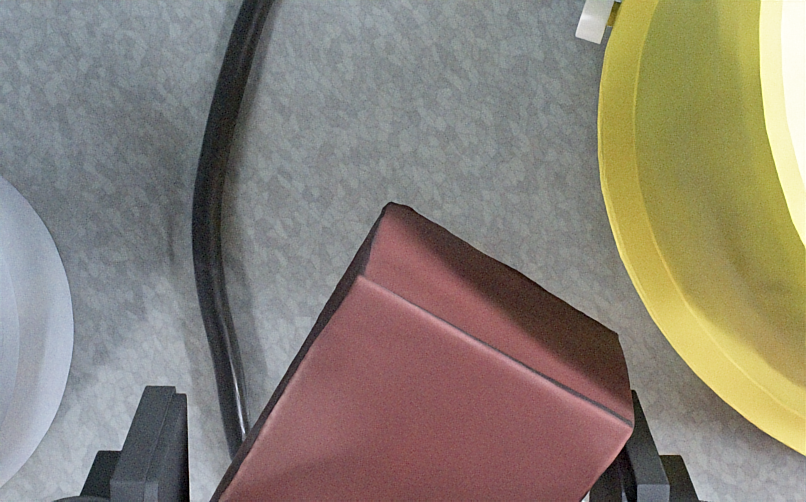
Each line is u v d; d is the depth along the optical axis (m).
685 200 0.310
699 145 0.277
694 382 0.421
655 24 0.367
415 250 0.280
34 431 0.422
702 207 0.291
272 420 0.260
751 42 0.227
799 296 0.233
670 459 0.275
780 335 0.274
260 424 0.281
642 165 0.373
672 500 0.260
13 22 0.442
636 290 0.423
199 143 0.435
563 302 0.302
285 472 0.262
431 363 0.255
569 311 0.298
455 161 0.429
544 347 0.268
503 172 0.428
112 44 0.439
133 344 0.434
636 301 0.423
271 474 0.263
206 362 0.432
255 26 0.429
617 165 0.387
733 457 0.419
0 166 0.440
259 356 0.431
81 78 0.439
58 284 0.427
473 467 0.258
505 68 0.429
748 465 0.419
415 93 0.431
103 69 0.439
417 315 0.253
